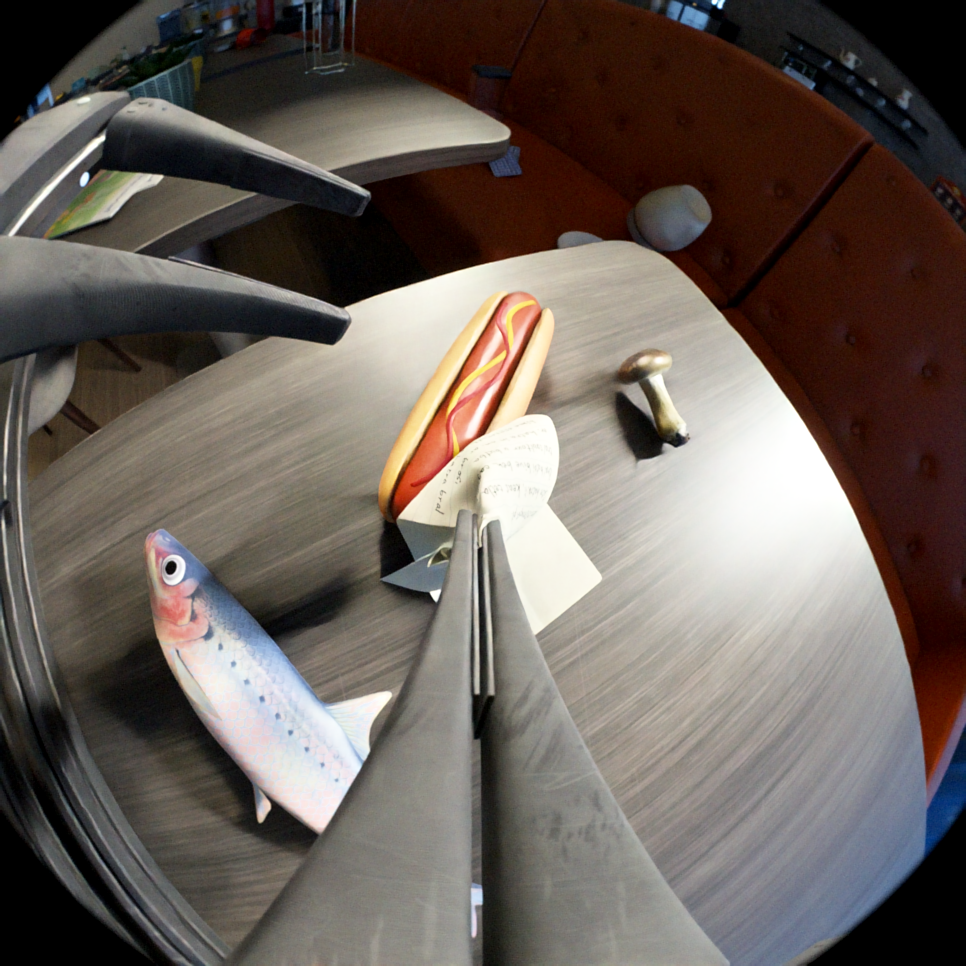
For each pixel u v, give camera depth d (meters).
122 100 0.062
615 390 0.238
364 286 1.220
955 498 0.432
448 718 0.053
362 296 1.202
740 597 0.199
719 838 0.142
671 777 0.158
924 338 0.427
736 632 0.191
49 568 0.148
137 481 0.179
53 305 0.052
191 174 0.099
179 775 0.126
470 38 0.954
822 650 0.191
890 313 0.478
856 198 0.433
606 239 0.777
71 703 0.122
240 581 0.171
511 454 0.132
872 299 0.503
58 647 0.133
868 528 0.600
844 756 0.161
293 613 0.170
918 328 0.432
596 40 0.662
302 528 0.185
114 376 0.991
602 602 0.190
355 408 0.212
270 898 0.107
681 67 0.558
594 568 0.195
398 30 1.202
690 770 0.159
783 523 0.221
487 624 0.073
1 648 0.097
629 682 0.176
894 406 0.533
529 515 0.142
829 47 1.071
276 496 0.189
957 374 0.378
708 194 0.715
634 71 0.653
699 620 0.191
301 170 0.113
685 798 0.153
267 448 0.197
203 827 0.117
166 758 0.128
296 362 0.218
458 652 0.065
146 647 0.148
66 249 0.051
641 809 0.150
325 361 0.220
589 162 0.916
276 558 0.178
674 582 0.198
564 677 0.174
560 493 0.208
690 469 0.225
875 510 0.621
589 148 0.892
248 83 0.468
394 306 0.241
